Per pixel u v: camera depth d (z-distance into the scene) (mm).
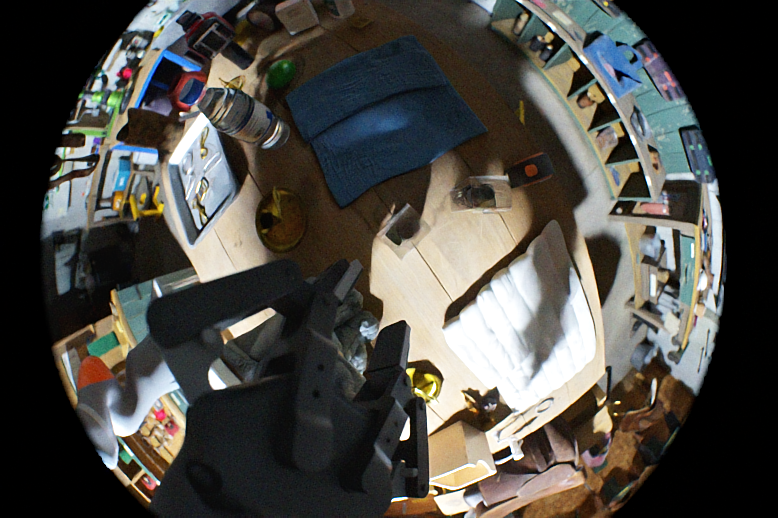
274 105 310
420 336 356
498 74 871
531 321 305
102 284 1006
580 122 781
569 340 315
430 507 1102
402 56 263
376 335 364
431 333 353
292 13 204
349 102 288
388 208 326
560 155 918
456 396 373
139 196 1365
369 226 333
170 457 420
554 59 581
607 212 916
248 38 275
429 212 319
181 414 600
